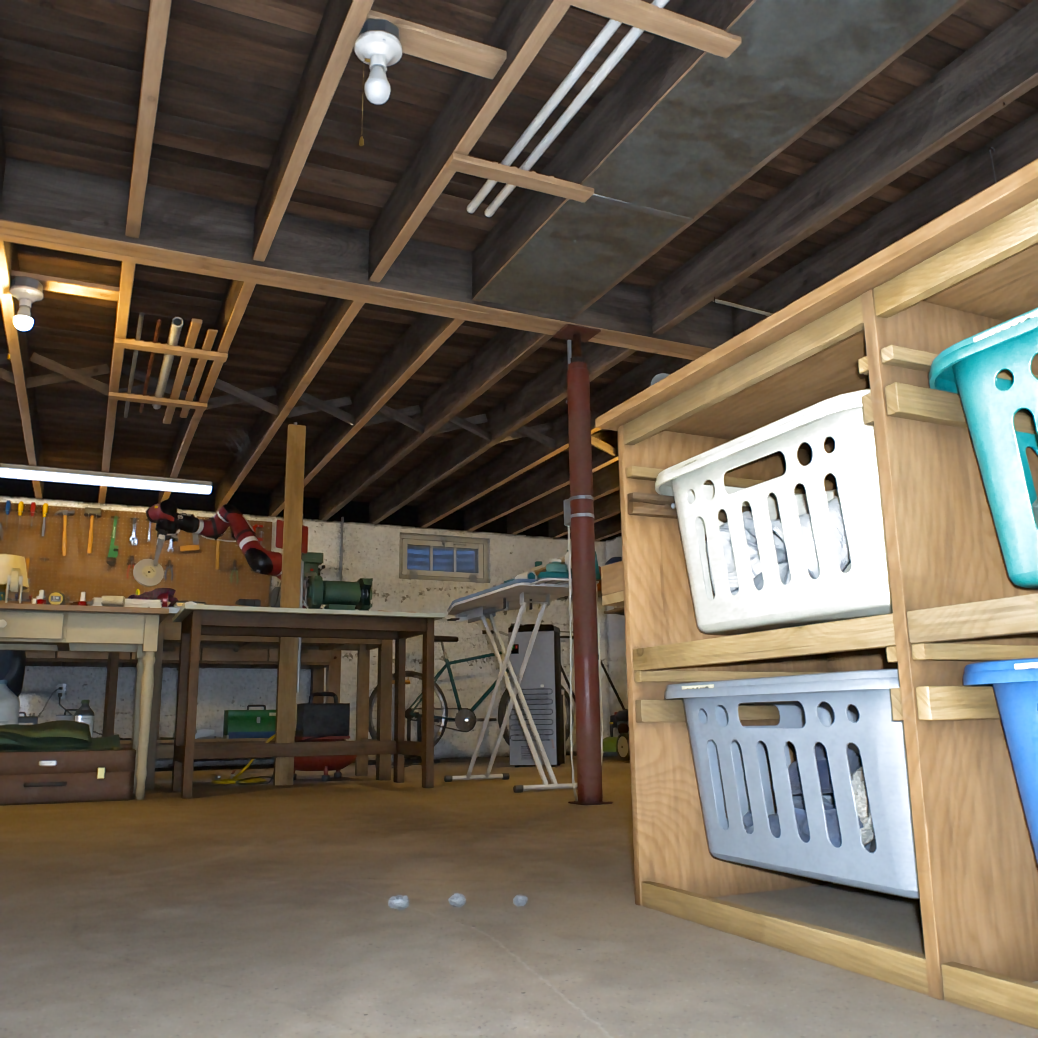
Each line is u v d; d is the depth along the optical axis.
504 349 4.234
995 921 1.054
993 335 1.026
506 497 7.171
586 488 3.603
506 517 8.147
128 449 6.066
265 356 4.558
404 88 2.632
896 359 1.145
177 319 3.738
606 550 8.356
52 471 5.709
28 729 3.853
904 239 1.088
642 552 1.678
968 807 1.071
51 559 6.436
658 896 1.498
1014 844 1.090
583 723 3.414
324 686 7.085
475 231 3.416
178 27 2.381
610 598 1.726
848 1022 0.937
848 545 1.407
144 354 4.506
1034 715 0.984
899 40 2.179
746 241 3.328
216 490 7.079
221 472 6.658
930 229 1.054
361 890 1.717
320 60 2.338
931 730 1.070
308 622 4.219
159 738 6.524
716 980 1.097
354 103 2.693
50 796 3.677
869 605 1.248
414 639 7.469
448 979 1.119
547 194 2.985
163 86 2.604
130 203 2.831
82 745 3.838
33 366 4.630
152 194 3.090
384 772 4.876
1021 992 0.919
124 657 5.963
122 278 3.307
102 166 2.974
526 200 3.135
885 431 1.138
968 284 1.171
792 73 2.290
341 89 2.632
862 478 1.248
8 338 3.805
